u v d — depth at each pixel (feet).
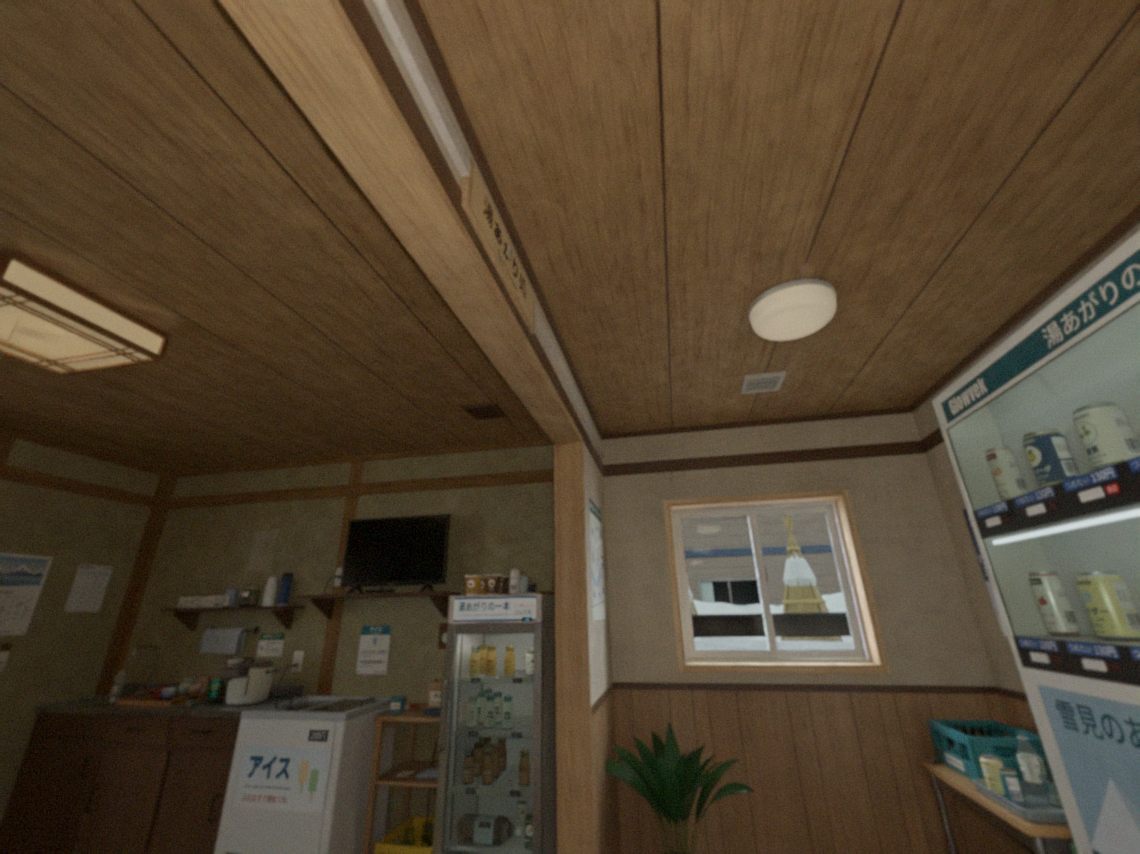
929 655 8.017
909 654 8.079
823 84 3.580
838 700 8.063
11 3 3.023
